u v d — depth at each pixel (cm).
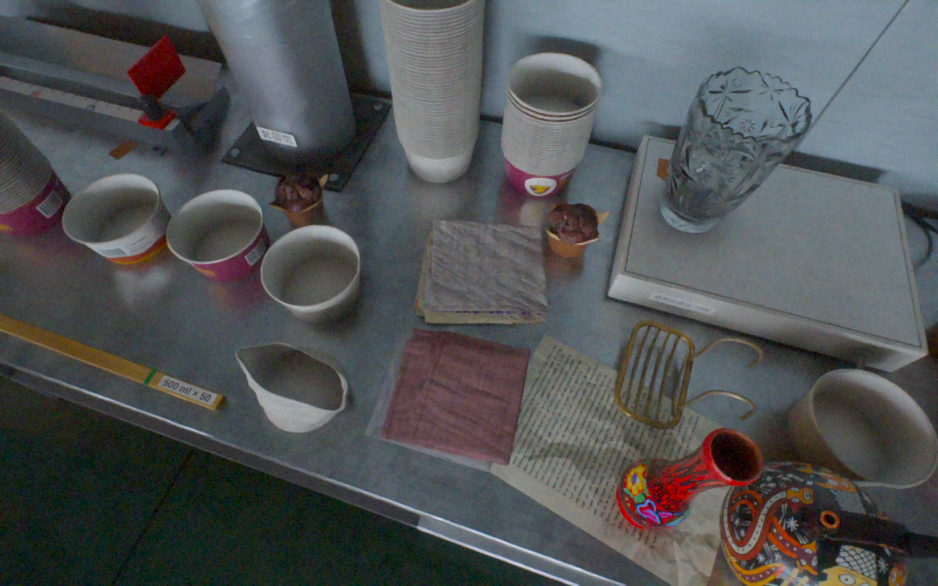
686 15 71.9
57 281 77.0
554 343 71.6
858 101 74.2
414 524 113.3
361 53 95.4
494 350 70.5
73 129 95.1
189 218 77.4
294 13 68.3
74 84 102.2
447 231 79.9
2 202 74.1
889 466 61.5
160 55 87.8
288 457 63.2
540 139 73.7
